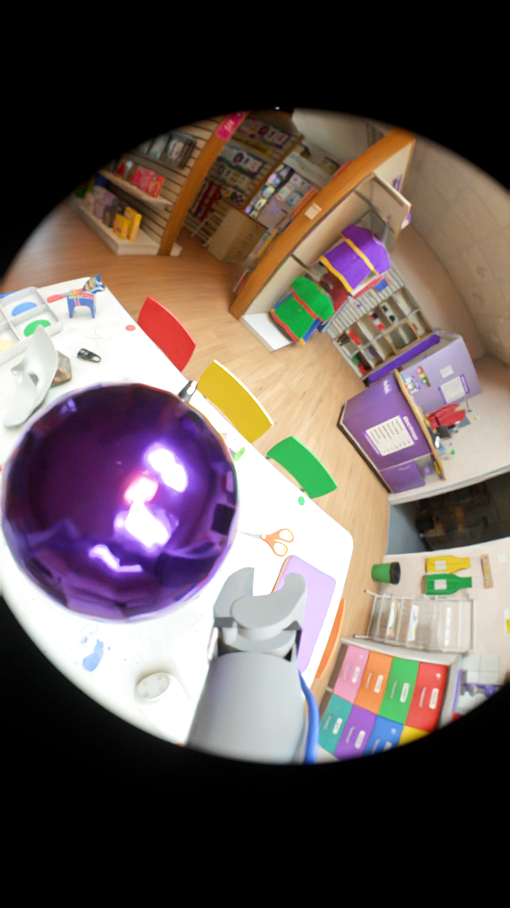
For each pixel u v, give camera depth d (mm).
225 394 580
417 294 2502
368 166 421
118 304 321
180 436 183
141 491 127
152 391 194
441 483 1874
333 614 405
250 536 373
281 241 1028
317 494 721
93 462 105
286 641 82
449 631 701
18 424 121
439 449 2094
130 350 326
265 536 389
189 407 231
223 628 78
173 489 151
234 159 867
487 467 1453
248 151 787
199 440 204
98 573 78
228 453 260
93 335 261
